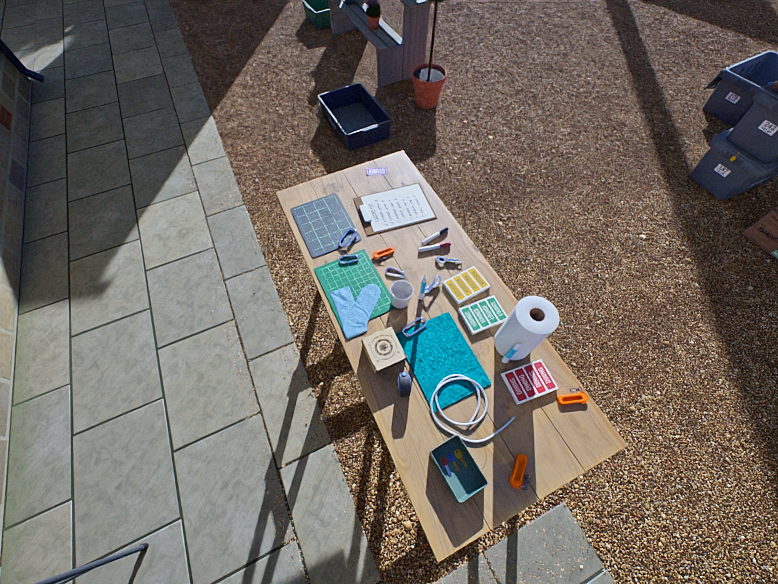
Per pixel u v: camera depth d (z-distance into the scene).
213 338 2.027
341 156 2.818
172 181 2.686
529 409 1.078
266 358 1.961
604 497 1.607
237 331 2.049
